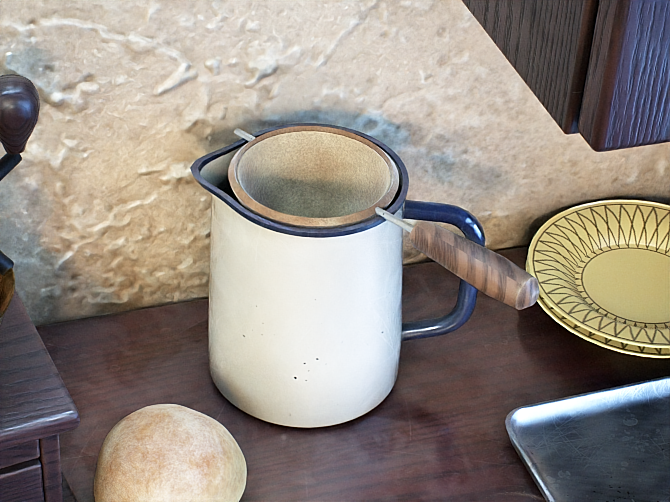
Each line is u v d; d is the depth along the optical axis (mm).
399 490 865
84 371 927
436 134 972
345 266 837
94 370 928
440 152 982
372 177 881
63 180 906
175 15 865
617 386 921
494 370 947
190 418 830
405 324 920
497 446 896
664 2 569
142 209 936
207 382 925
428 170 987
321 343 861
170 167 924
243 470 839
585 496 864
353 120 946
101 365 932
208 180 863
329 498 858
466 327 976
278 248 830
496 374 944
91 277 955
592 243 1020
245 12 877
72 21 847
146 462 807
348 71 923
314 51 907
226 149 873
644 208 1039
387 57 926
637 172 1045
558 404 908
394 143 966
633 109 595
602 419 912
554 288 971
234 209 833
